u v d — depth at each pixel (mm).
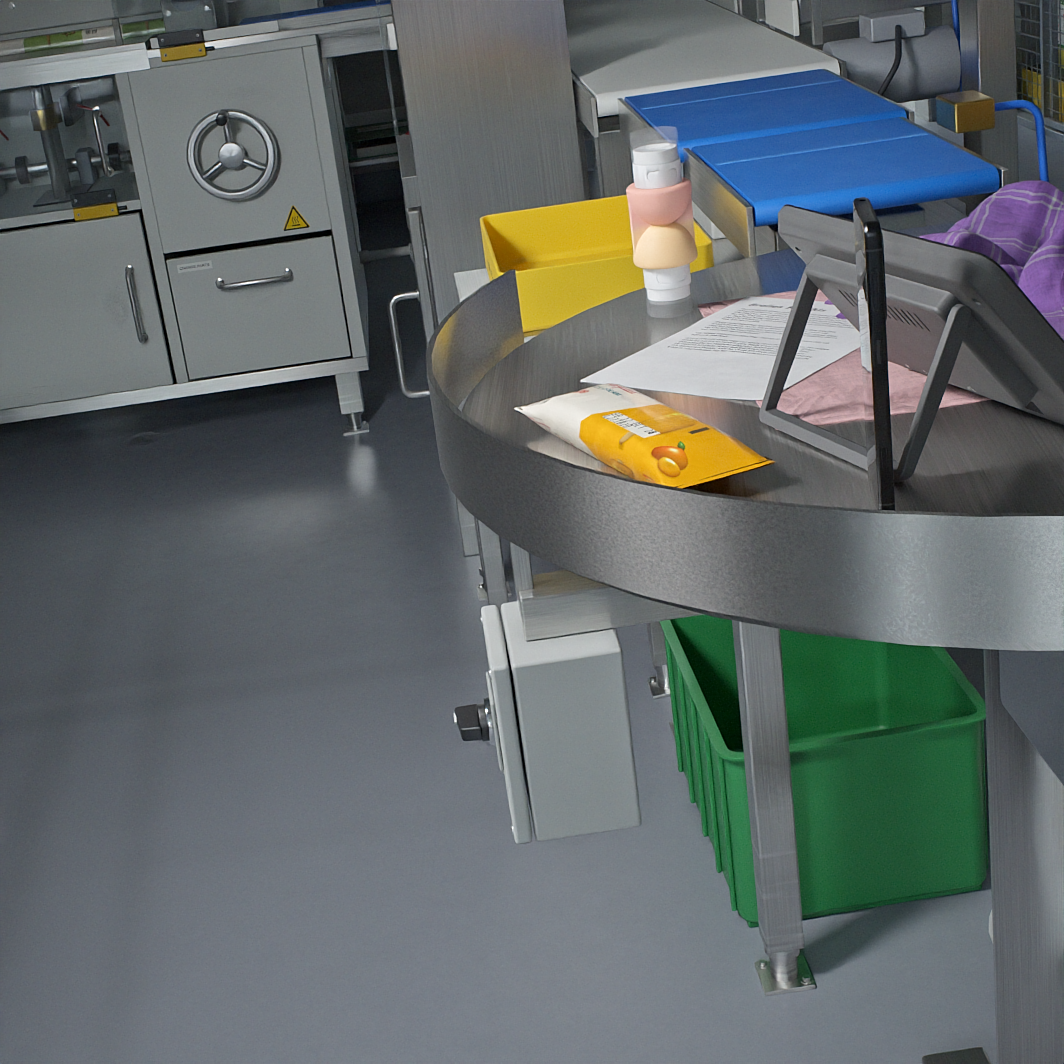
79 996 2013
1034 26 6179
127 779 2482
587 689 1140
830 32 2437
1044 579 779
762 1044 1782
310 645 2821
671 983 1894
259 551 3233
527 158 2348
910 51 2279
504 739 1149
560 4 2282
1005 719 1203
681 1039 1806
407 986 1950
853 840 1930
